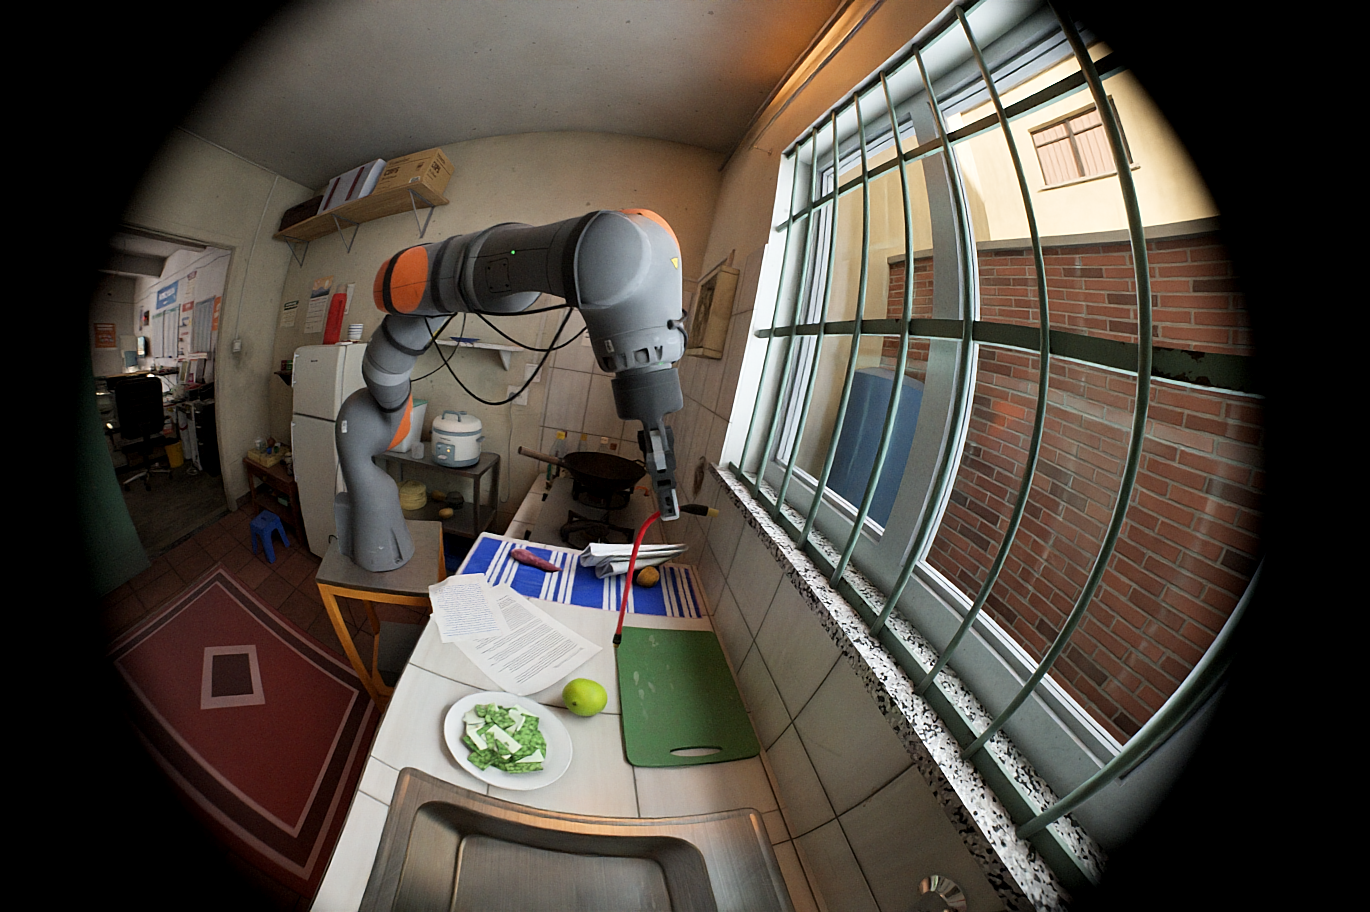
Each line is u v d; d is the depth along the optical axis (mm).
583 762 355
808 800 262
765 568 605
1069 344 108
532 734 364
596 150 1369
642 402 380
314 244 1066
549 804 260
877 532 495
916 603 358
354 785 306
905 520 422
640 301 335
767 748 413
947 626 289
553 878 180
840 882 103
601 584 826
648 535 1228
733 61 574
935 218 320
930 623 320
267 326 1044
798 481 761
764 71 599
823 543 585
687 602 827
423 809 158
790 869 162
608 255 286
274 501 1215
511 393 1676
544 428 1797
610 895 168
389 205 1077
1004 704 143
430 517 1552
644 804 297
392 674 710
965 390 255
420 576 716
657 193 1511
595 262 289
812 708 360
